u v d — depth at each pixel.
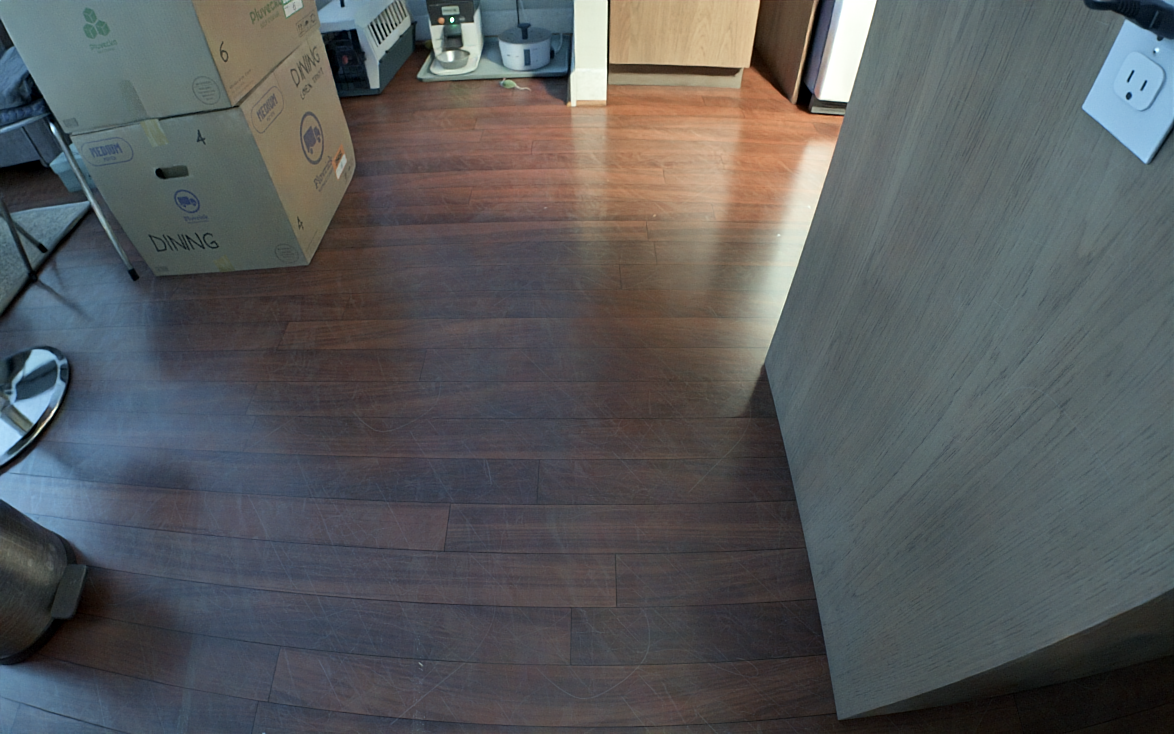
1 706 0.629
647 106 1.770
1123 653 0.479
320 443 0.963
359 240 1.334
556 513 0.879
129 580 0.785
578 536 0.854
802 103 1.814
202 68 0.880
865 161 0.631
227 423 0.990
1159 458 0.254
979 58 0.401
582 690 0.709
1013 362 0.391
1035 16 0.328
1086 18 0.281
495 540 0.851
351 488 0.907
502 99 1.821
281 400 1.024
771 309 1.162
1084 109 0.294
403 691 0.705
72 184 1.589
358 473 0.925
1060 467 0.337
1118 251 0.284
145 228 1.157
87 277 1.295
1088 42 0.284
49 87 0.876
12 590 0.640
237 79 0.948
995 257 0.409
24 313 1.213
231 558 0.820
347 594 0.791
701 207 1.396
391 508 0.884
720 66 1.820
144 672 0.694
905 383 0.560
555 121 1.704
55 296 1.251
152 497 0.885
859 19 1.446
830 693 0.691
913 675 0.505
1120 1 0.212
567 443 0.962
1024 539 0.369
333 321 1.157
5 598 0.628
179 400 1.025
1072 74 0.304
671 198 1.421
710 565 0.820
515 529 0.862
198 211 1.129
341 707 0.687
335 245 1.325
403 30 1.982
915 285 0.537
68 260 1.352
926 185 0.505
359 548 0.839
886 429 0.600
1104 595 0.286
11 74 0.967
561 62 2.024
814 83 1.675
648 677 0.719
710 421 0.986
